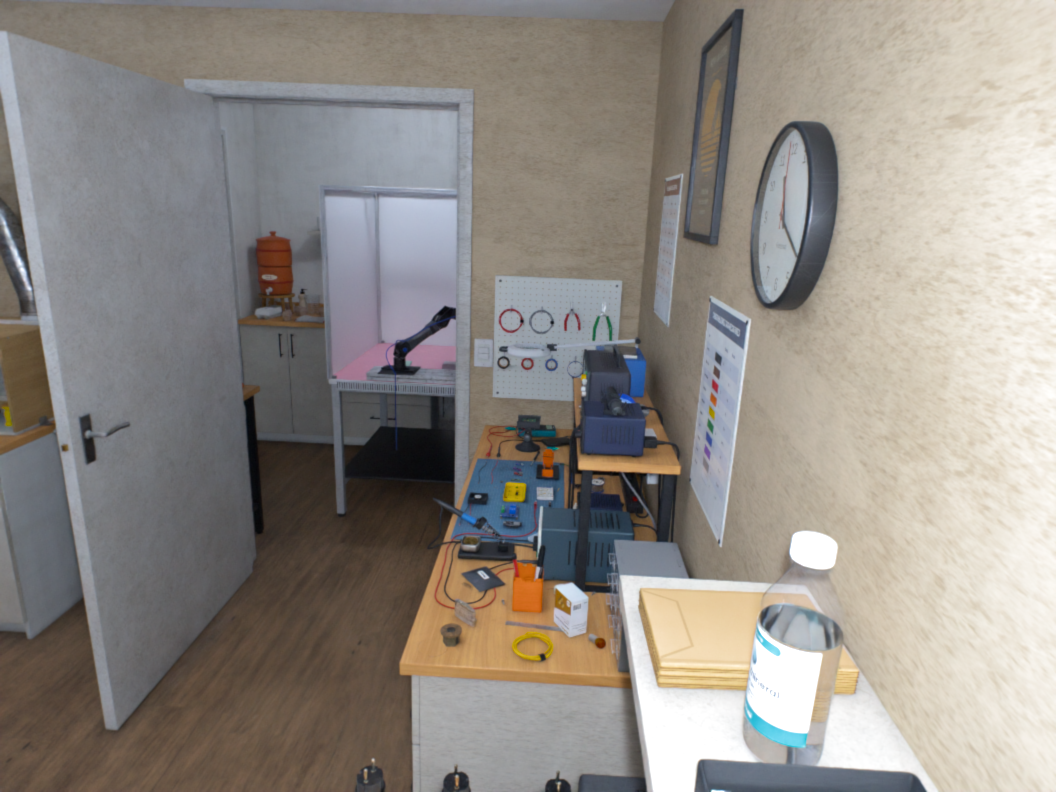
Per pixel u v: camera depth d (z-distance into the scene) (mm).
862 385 731
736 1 1380
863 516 714
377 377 3546
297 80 2578
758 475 1080
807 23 957
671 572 1464
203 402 2648
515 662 1406
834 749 593
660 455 1636
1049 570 447
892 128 692
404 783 2060
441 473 3837
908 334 641
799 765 523
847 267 784
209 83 2581
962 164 567
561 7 2349
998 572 497
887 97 706
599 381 1818
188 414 2543
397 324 4459
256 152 4783
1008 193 507
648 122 2566
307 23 2522
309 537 3530
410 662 1393
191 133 2469
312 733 2238
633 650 715
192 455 2586
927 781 563
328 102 2636
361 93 2568
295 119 4712
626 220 2668
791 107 1008
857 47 786
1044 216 468
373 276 4291
